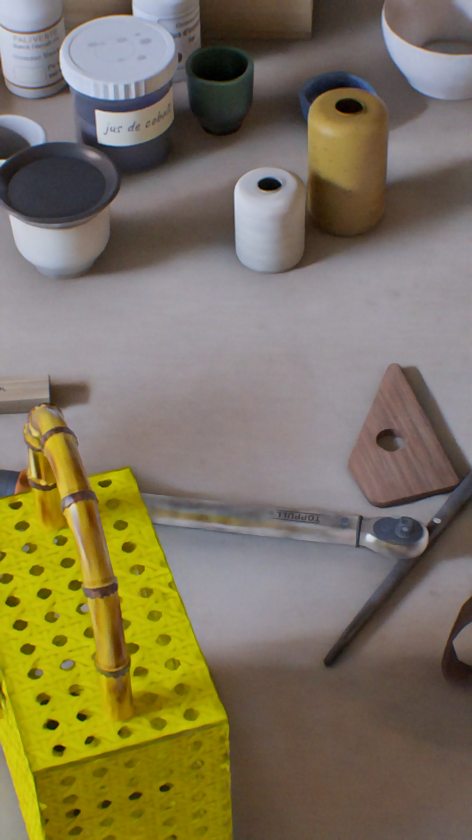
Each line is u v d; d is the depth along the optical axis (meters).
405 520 1.032
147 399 1.135
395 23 1.340
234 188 1.265
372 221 1.227
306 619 1.023
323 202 1.215
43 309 1.190
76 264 1.188
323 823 0.938
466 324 1.173
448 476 1.082
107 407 1.132
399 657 1.005
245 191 1.178
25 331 1.177
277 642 1.013
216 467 1.098
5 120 1.247
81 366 1.155
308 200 1.233
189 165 1.282
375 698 0.987
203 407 1.130
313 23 1.389
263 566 1.048
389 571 1.044
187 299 1.193
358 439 1.103
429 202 1.252
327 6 1.403
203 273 1.209
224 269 1.211
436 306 1.185
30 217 1.151
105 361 1.158
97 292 1.199
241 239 1.198
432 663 1.001
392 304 1.187
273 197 1.173
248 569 1.046
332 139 1.175
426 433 1.104
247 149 1.292
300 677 0.997
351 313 1.182
